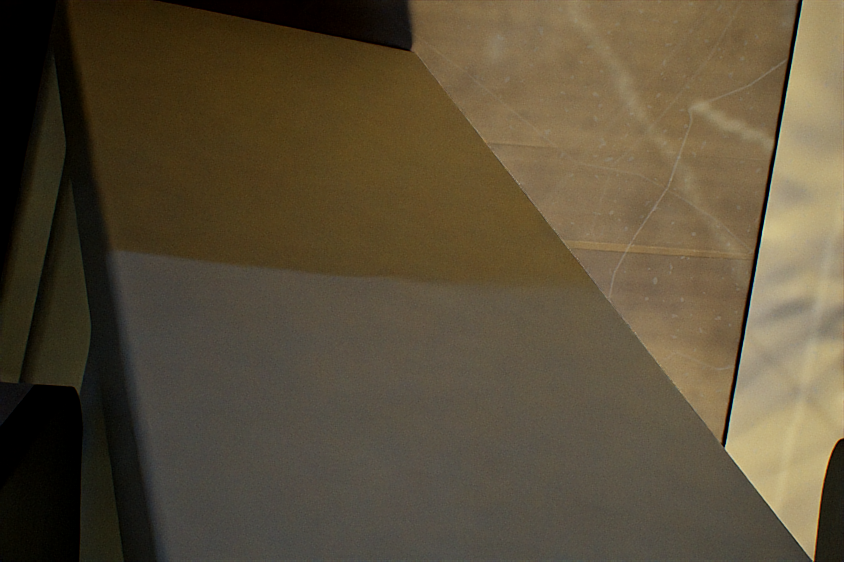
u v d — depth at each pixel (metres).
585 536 0.085
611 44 0.172
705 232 0.179
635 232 0.178
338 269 0.110
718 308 0.182
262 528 0.079
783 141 0.177
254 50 0.155
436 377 0.098
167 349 0.093
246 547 0.077
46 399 0.095
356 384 0.095
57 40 0.154
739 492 0.094
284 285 0.106
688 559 0.085
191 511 0.078
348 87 0.151
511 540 0.083
